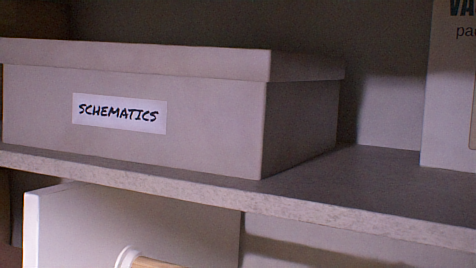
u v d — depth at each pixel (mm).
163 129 593
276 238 921
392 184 569
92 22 1060
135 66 597
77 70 635
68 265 578
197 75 567
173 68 578
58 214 558
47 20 948
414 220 444
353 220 465
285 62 571
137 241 679
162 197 718
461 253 796
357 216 464
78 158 616
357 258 863
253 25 914
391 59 820
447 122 663
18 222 1182
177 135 587
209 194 525
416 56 805
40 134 664
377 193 525
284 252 916
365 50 836
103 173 579
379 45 827
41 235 541
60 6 969
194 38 964
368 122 842
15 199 1181
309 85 663
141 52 592
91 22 1061
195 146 579
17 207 1180
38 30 934
